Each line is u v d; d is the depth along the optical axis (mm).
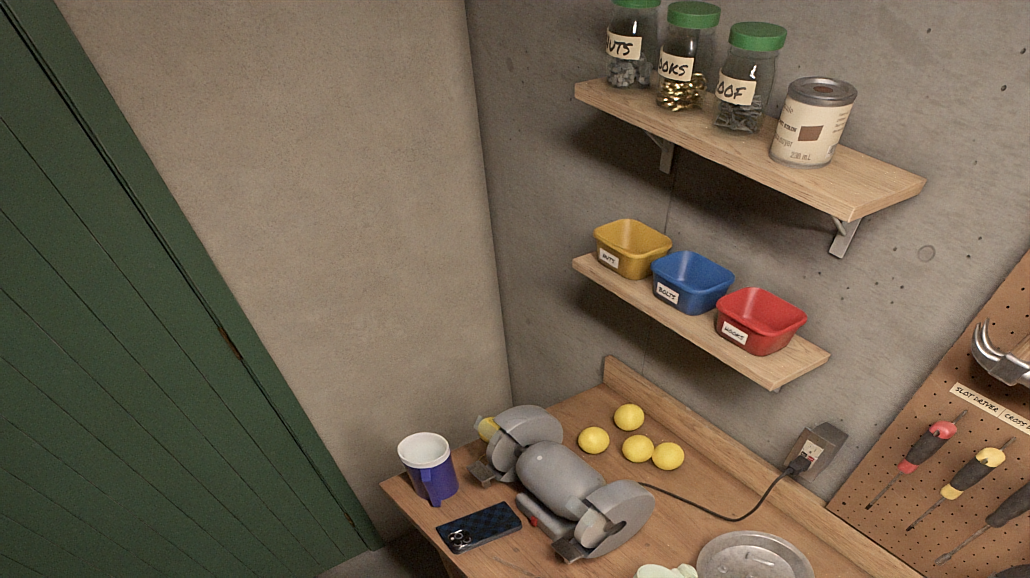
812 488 1155
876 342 859
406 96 1105
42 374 1106
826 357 924
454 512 1212
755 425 1165
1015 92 581
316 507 1834
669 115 759
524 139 1149
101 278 1044
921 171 683
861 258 799
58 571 1461
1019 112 588
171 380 1259
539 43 978
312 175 1115
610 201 1081
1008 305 680
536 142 1129
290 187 1109
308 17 938
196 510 1567
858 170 686
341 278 1306
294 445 1593
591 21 880
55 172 904
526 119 1111
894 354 850
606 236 1033
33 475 1242
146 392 1247
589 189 1102
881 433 952
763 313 941
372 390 1604
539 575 1132
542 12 935
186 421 1352
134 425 1287
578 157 1072
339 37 980
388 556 2181
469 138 1234
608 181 1054
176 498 1500
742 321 874
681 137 739
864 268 804
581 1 872
